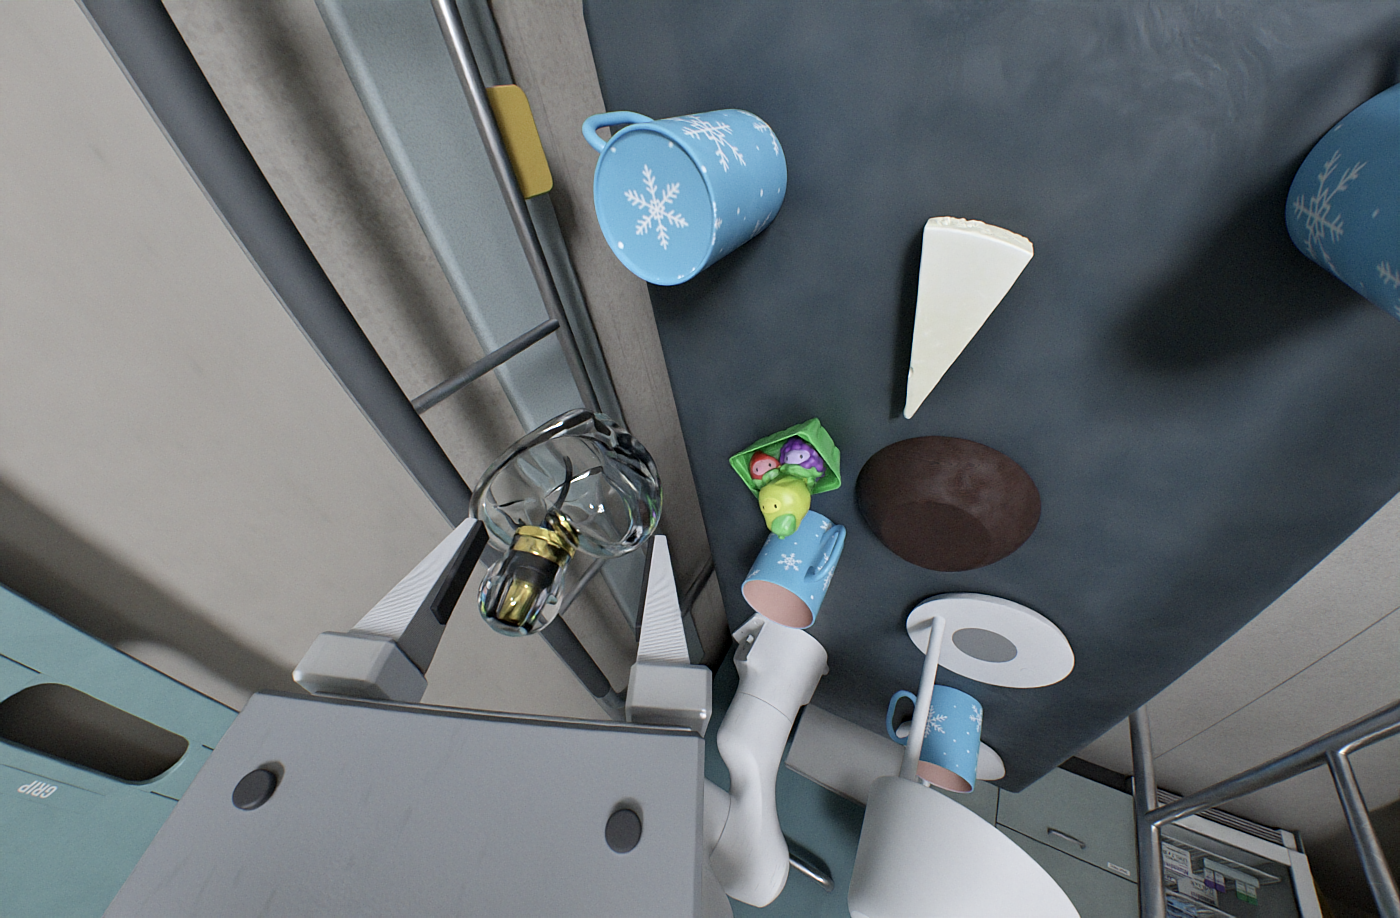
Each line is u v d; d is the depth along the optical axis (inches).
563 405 22.61
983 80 9.33
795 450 17.27
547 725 3.07
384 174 14.23
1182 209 8.93
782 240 14.05
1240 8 6.76
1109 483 13.57
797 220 13.42
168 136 9.65
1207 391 10.71
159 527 11.20
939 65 9.54
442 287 16.87
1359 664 37.67
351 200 13.59
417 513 17.99
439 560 4.67
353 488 15.64
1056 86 8.78
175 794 11.18
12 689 8.25
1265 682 44.46
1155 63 7.79
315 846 2.36
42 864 8.88
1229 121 7.73
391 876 2.31
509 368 19.34
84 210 8.84
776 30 10.59
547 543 5.03
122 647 10.82
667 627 4.30
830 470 17.27
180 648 11.99
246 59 10.56
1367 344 8.46
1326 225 6.77
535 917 2.27
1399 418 8.83
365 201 13.94
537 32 17.60
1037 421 13.57
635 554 31.55
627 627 34.41
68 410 9.30
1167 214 9.11
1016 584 18.17
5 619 8.05
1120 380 11.66
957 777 24.41
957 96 9.74
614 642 33.22
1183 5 7.12
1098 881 57.22
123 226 9.48
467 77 12.37
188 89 7.50
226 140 8.22
